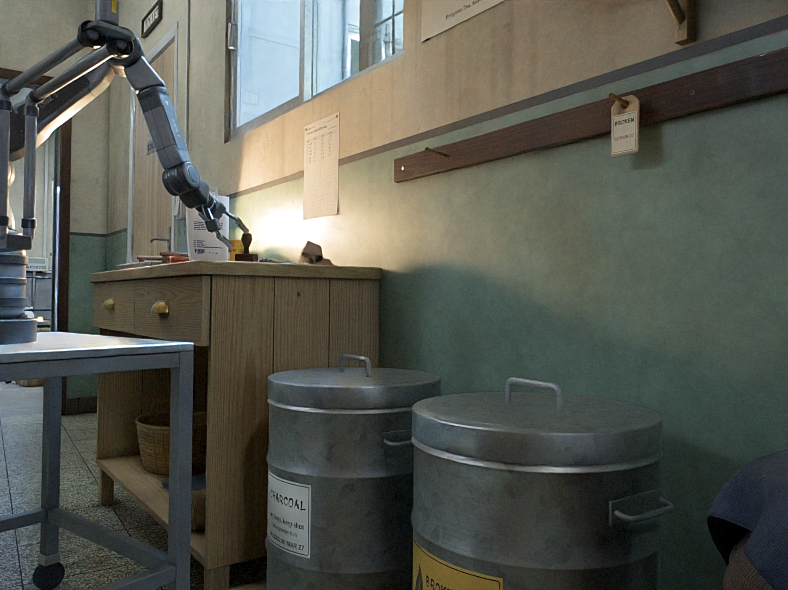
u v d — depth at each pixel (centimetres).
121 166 398.8
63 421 390.1
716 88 98.8
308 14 217.1
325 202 196.6
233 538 148.8
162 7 336.5
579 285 120.6
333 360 164.4
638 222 111.0
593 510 78.3
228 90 265.9
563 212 123.9
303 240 207.6
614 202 114.9
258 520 152.4
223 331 148.0
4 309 126.0
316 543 117.2
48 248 759.4
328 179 195.5
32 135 114.7
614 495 79.2
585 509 78.1
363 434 116.8
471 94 145.6
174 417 132.4
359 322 169.0
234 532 149.0
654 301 108.3
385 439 116.6
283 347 156.5
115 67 134.1
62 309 410.3
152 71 135.2
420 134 160.0
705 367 101.0
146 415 234.7
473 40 145.4
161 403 248.1
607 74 116.6
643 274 110.0
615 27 115.6
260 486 152.7
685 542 103.1
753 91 94.4
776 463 61.0
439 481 85.3
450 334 149.5
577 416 87.8
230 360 148.9
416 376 132.2
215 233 162.3
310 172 204.7
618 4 115.2
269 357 154.4
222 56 267.5
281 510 121.9
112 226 414.3
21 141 128.6
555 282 125.2
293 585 119.2
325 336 163.2
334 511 116.5
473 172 144.4
